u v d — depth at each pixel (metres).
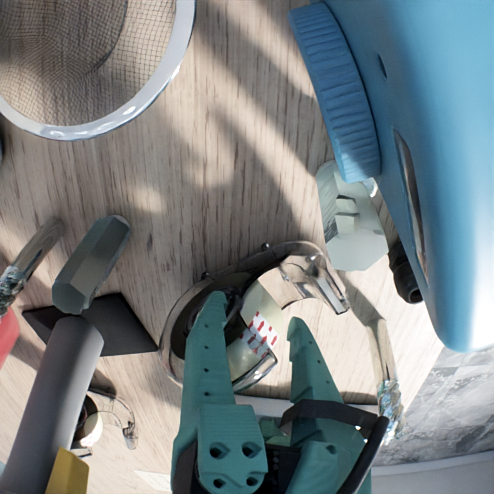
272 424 0.273
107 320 0.250
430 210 0.051
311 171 0.179
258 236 0.204
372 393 0.280
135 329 0.251
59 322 0.250
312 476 0.100
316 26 0.078
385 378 0.193
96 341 0.252
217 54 0.151
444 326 0.062
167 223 0.204
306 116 0.164
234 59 0.152
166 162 0.183
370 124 0.081
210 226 0.203
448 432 1.736
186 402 0.127
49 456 0.164
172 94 0.163
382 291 0.218
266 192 0.188
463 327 0.058
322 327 0.239
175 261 0.219
